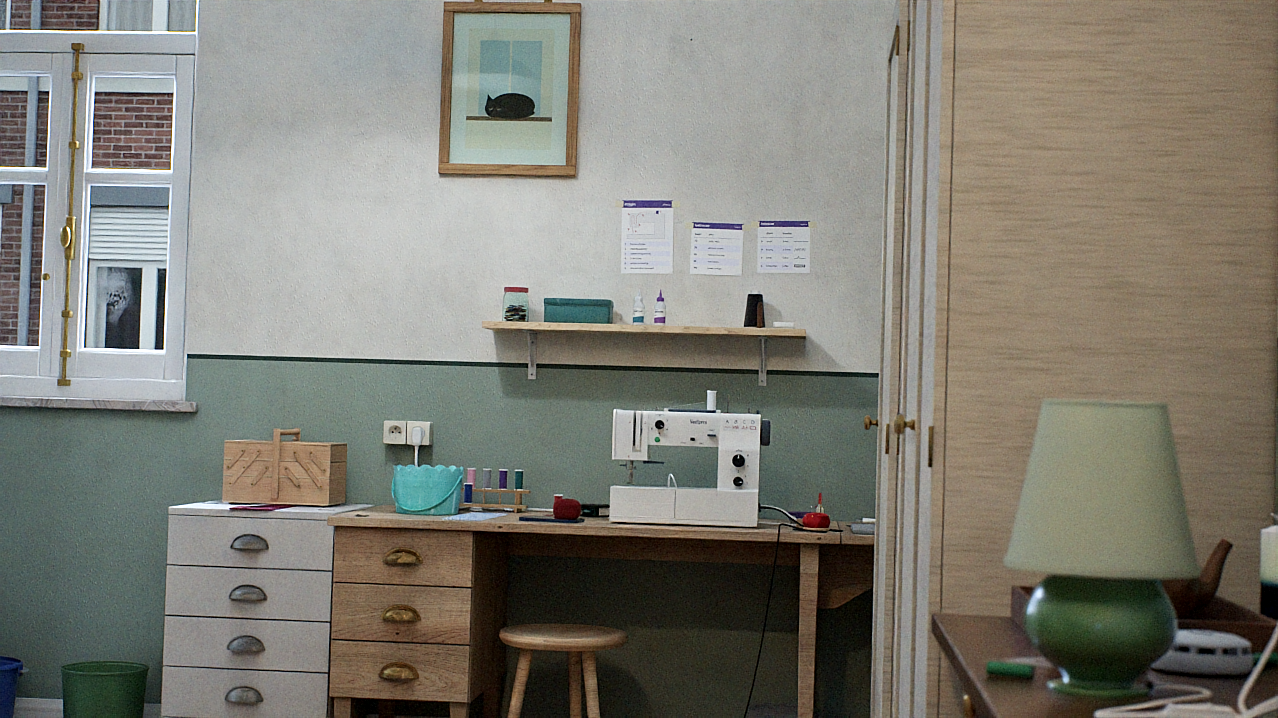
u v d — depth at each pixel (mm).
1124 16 2617
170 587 4828
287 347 5305
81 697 5003
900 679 3430
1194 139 2601
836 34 5193
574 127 5229
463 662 4619
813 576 4572
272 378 5305
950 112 2636
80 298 5523
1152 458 1783
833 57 5192
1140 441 1782
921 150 3073
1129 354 2598
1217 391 2585
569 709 5189
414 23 5307
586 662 4689
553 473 5219
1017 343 2613
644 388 5205
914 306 3298
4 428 5373
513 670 5208
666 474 5190
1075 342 2606
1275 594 2258
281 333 5308
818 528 4607
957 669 2092
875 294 5155
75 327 5512
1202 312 2591
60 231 5469
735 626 5155
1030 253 2616
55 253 5516
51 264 5527
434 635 4628
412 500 4827
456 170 5256
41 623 5340
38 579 5346
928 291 2916
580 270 5235
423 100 5296
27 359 5522
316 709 4779
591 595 5196
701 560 5096
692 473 5183
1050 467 1806
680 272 5208
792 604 5143
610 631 4797
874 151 5171
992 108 2629
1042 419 1841
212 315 5329
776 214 5189
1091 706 1731
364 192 5301
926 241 3001
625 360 5213
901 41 3610
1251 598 2570
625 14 5251
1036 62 2626
